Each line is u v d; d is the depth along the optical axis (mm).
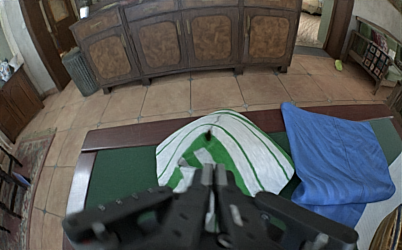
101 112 1422
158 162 224
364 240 119
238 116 203
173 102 1401
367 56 1270
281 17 1095
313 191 151
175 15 1072
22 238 527
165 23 1112
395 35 1168
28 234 584
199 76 1618
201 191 82
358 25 1346
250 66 1515
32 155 1126
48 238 640
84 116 1420
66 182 961
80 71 1375
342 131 234
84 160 239
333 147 215
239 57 1434
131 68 1405
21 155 1132
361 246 116
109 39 1121
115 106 1452
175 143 199
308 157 206
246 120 203
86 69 1421
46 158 1113
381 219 127
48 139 1251
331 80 1523
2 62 739
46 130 1361
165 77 1663
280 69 1579
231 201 74
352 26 1393
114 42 1156
